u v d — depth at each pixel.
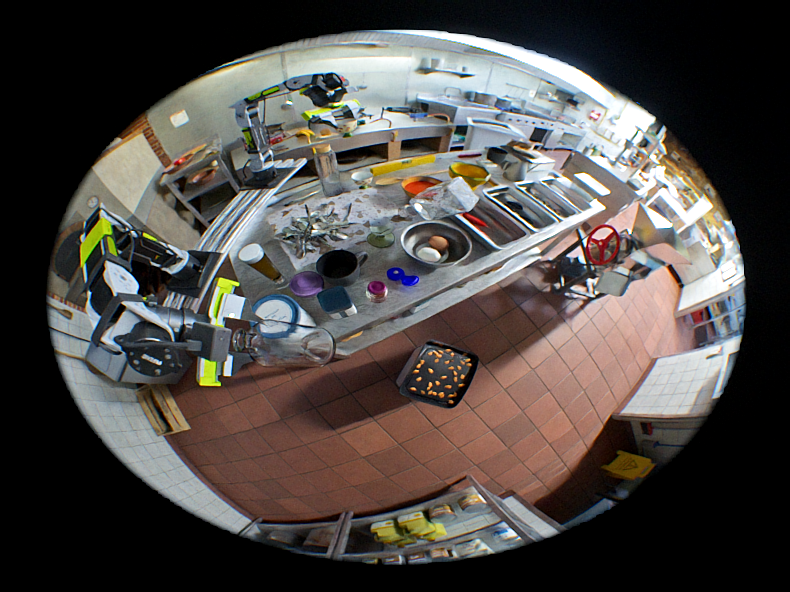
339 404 1.219
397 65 0.971
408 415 1.205
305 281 0.507
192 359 1.254
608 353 1.363
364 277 0.596
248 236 0.649
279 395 1.216
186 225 1.458
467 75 1.197
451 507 0.713
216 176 1.329
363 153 2.031
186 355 1.223
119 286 0.117
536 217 0.700
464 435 1.145
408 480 0.987
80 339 0.525
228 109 0.887
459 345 1.394
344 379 1.287
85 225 0.103
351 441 1.115
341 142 1.519
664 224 0.682
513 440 1.113
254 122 0.417
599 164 1.136
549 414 1.184
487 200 0.656
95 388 0.456
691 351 0.794
